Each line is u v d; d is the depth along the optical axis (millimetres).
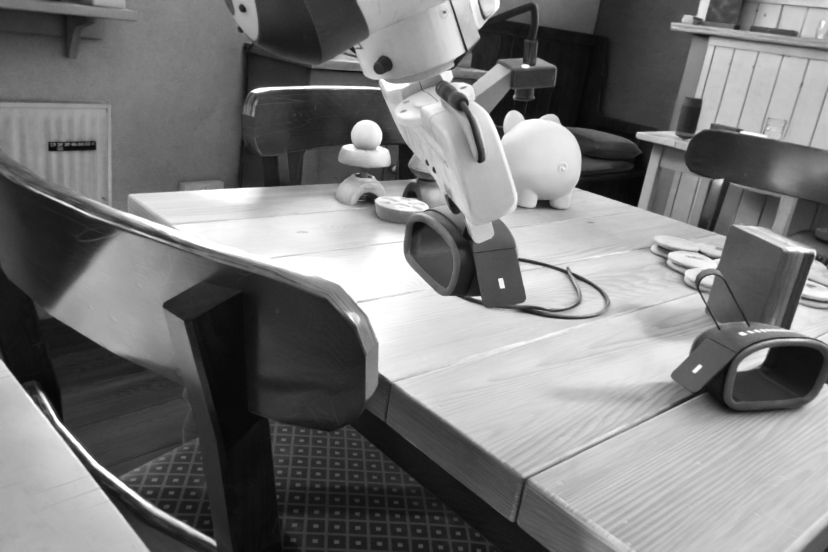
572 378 634
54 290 502
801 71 2785
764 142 1513
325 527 795
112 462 1616
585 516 453
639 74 3690
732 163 1546
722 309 816
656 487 493
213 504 470
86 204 450
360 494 857
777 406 627
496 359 648
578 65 3748
